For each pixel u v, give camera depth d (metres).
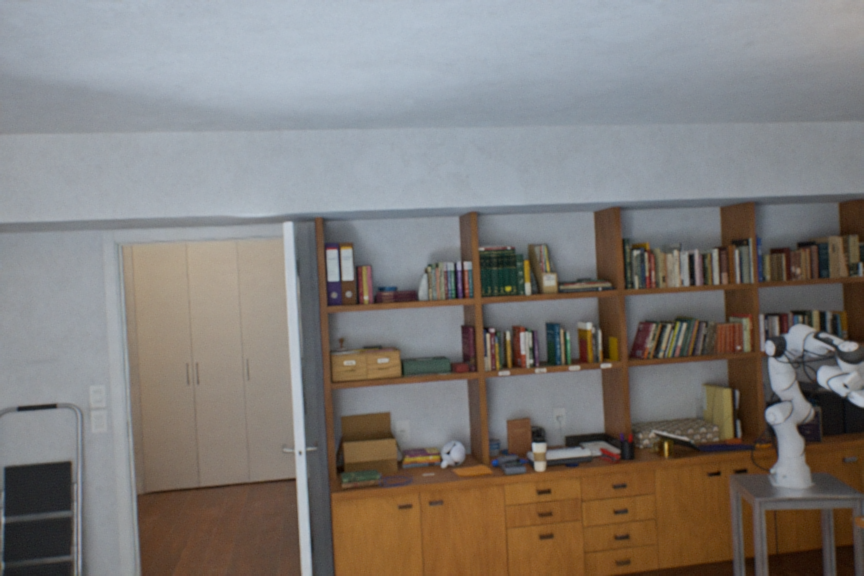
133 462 4.199
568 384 4.588
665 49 2.682
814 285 4.885
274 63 2.607
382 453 4.096
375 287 4.381
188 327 6.767
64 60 2.455
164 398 6.731
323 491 4.327
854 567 4.298
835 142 4.261
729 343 4.457
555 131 3.968
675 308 4.713
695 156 4.109
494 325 4.506
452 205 3.870
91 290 4.106
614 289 4.344
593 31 2.440
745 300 4.541
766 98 3.567
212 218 3.805
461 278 4.269
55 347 4.074
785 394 3.478
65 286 4.083
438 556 3.887
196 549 5.172
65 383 4.083
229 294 6.831
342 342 4.243
